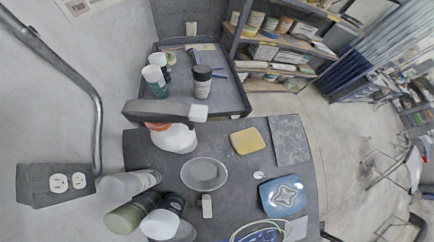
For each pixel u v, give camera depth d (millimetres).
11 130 56
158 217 153
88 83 196
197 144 400
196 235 272
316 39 847
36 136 92
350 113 1770
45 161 99
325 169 1301
